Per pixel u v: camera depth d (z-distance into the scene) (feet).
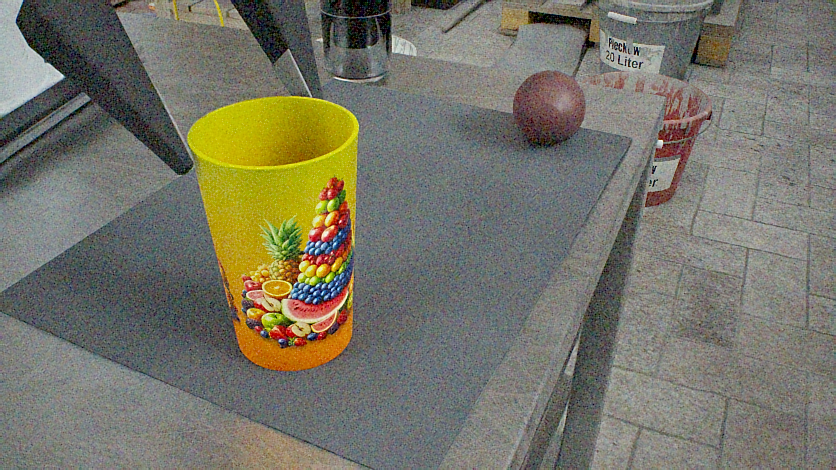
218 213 1.147
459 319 1.437
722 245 5.324
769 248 5.293
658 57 7.455
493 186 1.867
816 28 9.559
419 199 1.813
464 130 2.136
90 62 1.041
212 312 1.452
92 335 1.392
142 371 1.313
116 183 1.897
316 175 1.103
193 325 1.419
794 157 6.482
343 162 1.136
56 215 1.764
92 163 1.989
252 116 1.282
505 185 1.872
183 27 2.981
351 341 1.383
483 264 1.588
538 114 1.931
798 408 4.001
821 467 3.664
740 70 8.238
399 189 1.853
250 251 1.161
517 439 1.198
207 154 1.228
